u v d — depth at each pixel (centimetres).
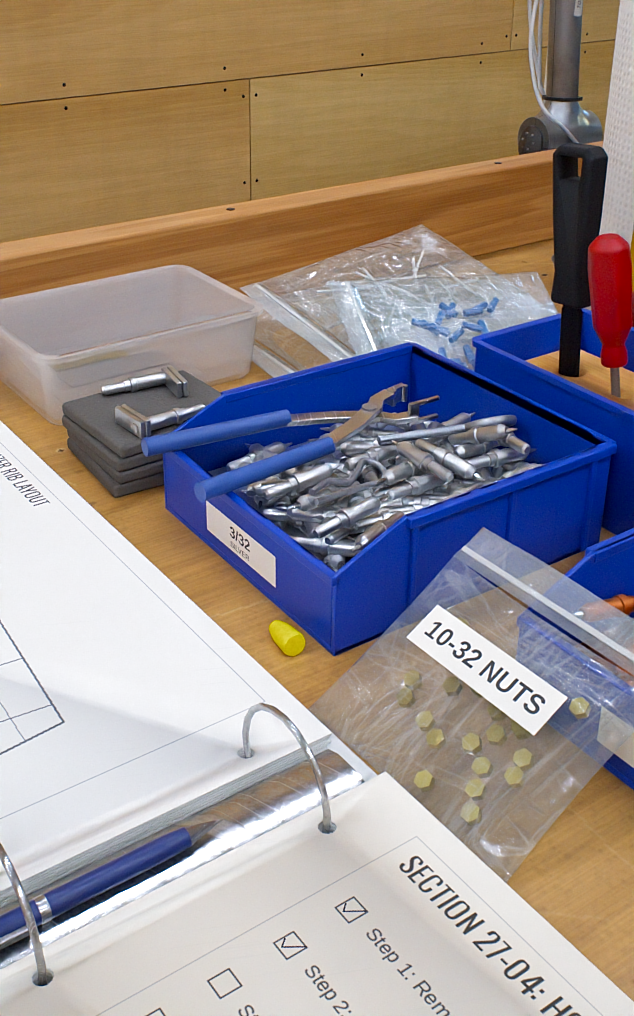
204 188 282.7
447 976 41.4
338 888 44.9
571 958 42.1
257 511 64.6
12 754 52.5
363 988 41.0
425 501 67.2
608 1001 40.6
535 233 126.3
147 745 53.0
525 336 81.1
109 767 51.8
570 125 165.5
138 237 98.9
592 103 348.0
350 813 48.5
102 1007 40.2
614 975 43.7
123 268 99.1
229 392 74.2
